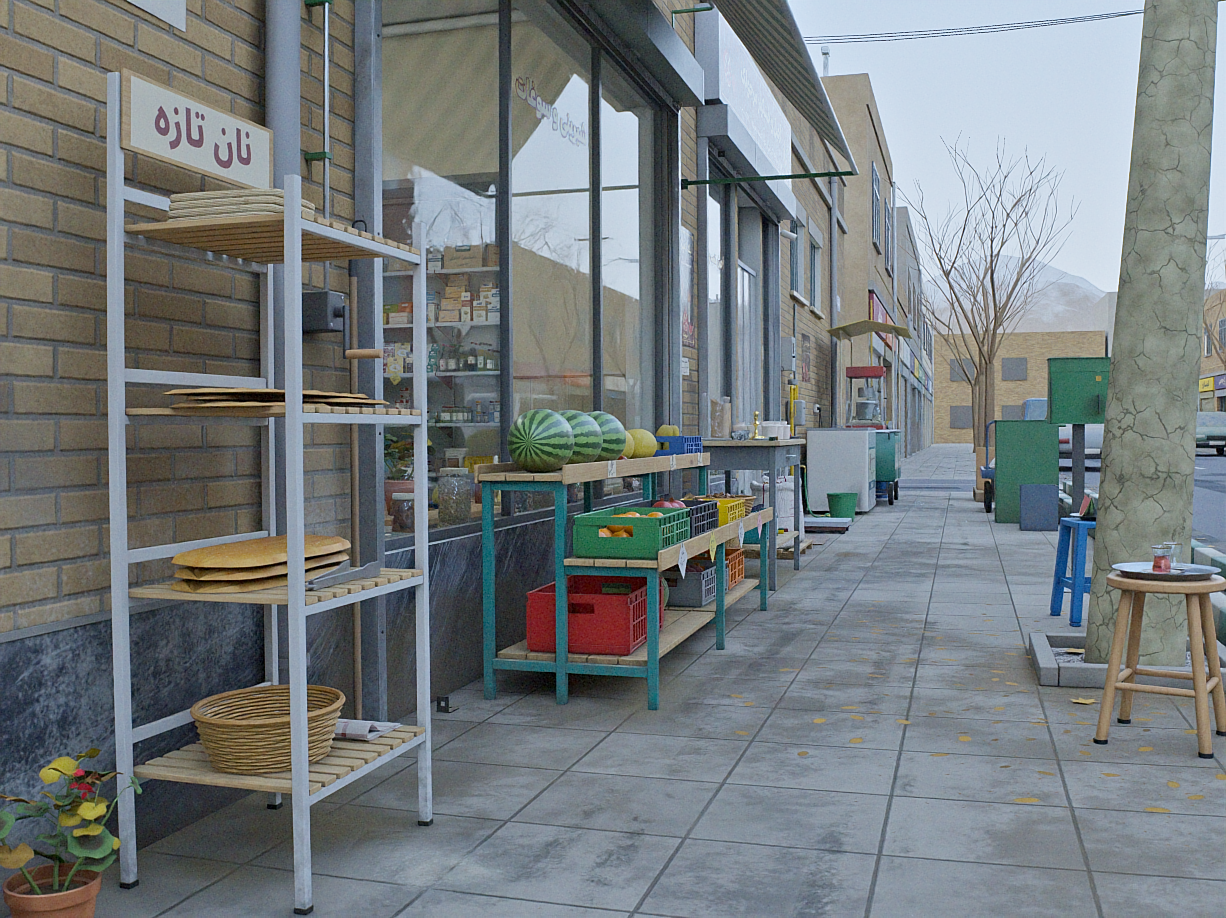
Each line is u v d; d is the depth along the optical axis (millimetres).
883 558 7785
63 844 1925
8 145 2021
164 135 2235
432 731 3334
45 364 2115
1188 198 3883
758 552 7844
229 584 2142
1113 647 3132
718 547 4563
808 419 12637
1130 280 3978
